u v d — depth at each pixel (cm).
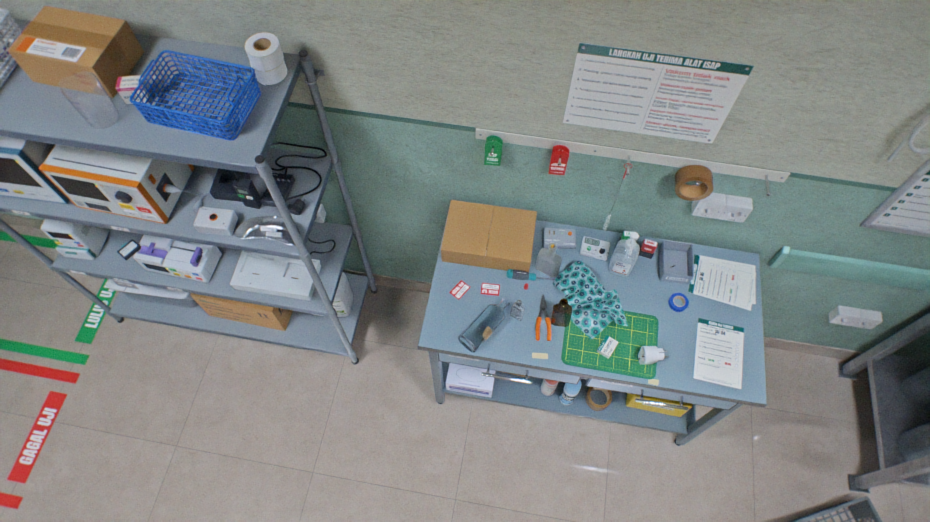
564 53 157.4
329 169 208.6
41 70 159.7
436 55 165.6
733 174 185.3
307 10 159.7
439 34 159.1
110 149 156.9
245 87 153.9
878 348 255.5
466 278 213.7
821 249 212.0
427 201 229.4
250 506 253.6
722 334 204.1
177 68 164.5
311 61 170.5
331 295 235.4
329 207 245.8
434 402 274.1
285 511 252.8
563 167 190.5
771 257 221.7
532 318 206.8
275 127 160.3
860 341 266.2
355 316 280.3
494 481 258.5
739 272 214.7
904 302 232.3
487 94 175.2
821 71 148.1
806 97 155.8
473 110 182.0
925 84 145.8
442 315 207.2
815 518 251.0
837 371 280.5
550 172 193.3
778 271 229.0
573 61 159.2
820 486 257.5
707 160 182.9
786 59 146.9
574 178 201.8
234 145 155.4
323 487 257.2
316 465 261.4
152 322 291.5
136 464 261.2
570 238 218.0
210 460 262.1
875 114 156.5
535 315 207.3
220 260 242.4
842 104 155.6
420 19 156.0
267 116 159.8
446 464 261.7
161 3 166.3
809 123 163.2
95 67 154.3
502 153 197.1
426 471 260.3
